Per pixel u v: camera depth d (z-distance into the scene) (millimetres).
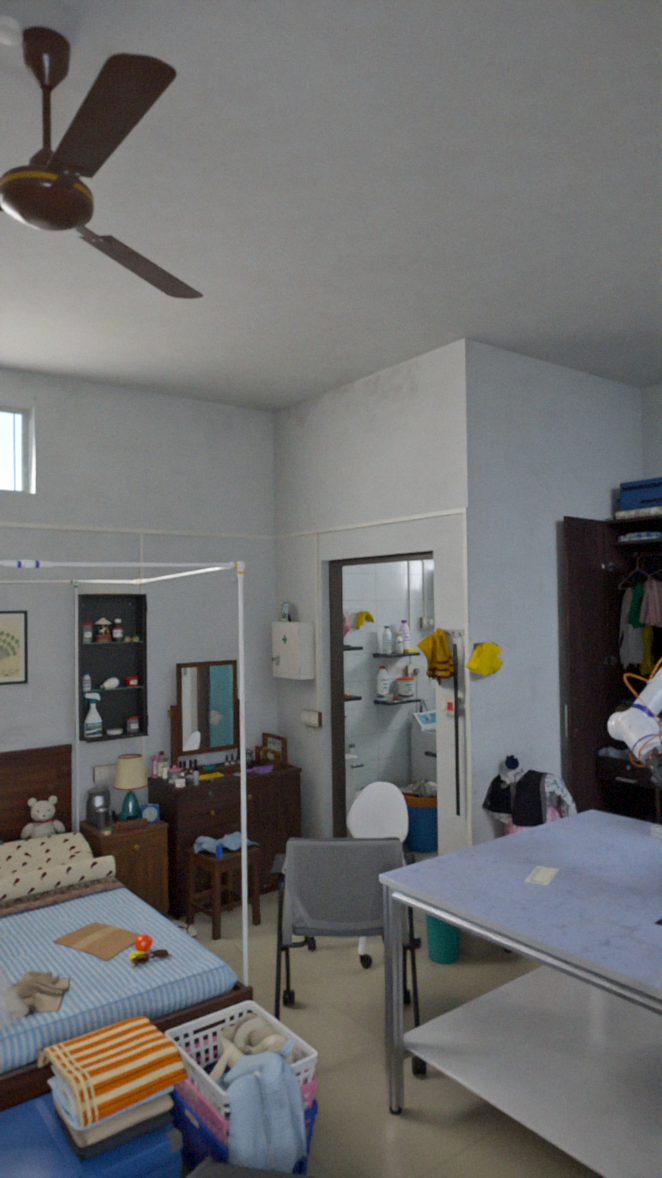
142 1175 1990
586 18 1741
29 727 4230
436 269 3037
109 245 1977
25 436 4380
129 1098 1997
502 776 3828
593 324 3664
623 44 1824
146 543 4669
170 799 4368
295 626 4804
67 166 1613
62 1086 2051
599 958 2023
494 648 3773
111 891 3482
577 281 3170
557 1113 2281
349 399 4574
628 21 1752
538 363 4176
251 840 4580
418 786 5383
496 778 3862
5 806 4094
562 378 4303
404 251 2878
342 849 2963
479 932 2325
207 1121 2260
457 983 3539
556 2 1693
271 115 2069
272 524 5223
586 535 4303
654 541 4252
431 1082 2810
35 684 4255
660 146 2235
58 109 2032
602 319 3601
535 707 4091
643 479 4774
